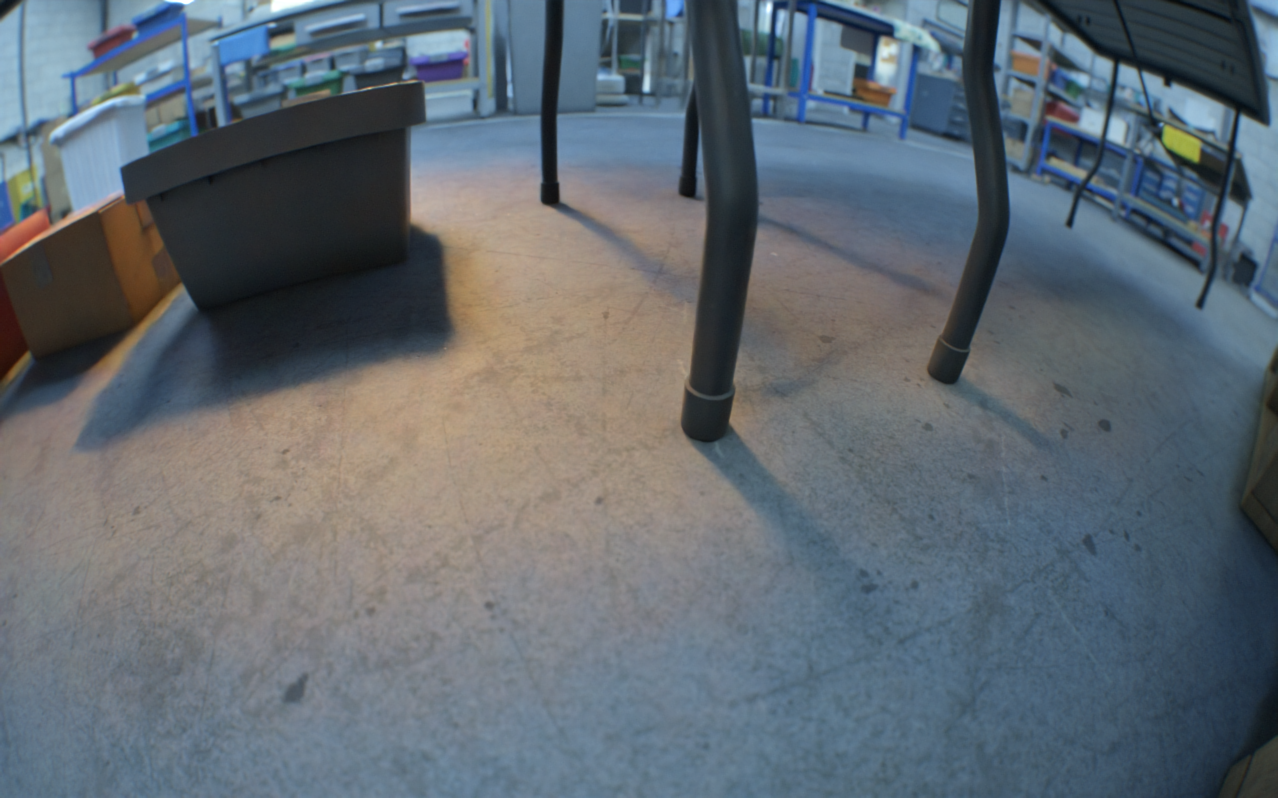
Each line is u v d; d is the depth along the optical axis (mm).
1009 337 484
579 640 209
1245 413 390
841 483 295
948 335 375
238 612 190
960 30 5080
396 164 487
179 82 1365
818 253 640
